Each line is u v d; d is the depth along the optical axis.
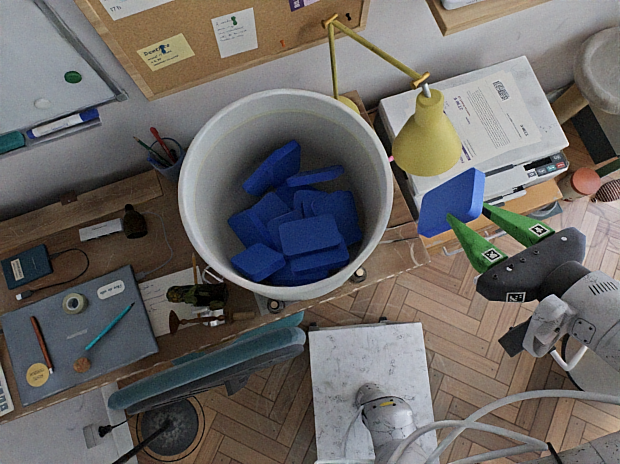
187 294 0.947
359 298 1.718
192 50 0.755
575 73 1.272
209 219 0.832
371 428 0.807
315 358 1.124
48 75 0.693
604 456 0.357
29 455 1.106
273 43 0.817
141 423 1.605
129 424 1.623
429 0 0.644
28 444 1.116
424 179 1.041
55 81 0.711
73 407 1.358
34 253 1.001
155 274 1.002
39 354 0.945
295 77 0.981
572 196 1.735
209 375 0.763
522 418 1.618
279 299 0.842
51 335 0.953
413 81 0.655
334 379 1.112
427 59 1.128
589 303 0.418
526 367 1.657
